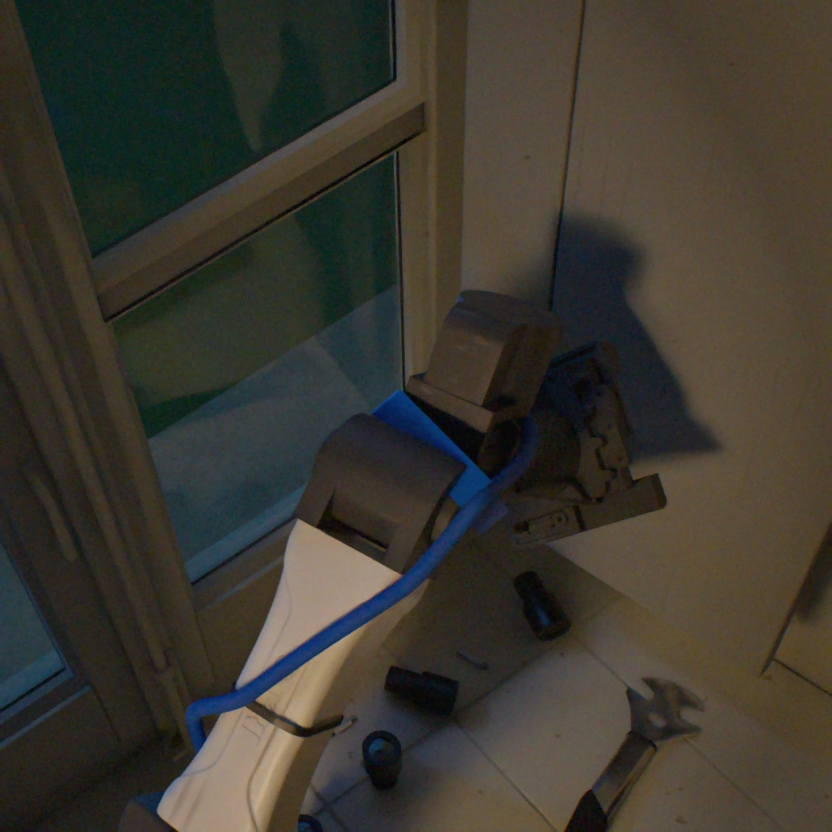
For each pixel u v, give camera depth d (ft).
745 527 2.554
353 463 1.931
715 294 2.201
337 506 1.956
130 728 3.449
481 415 1.964
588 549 3.077
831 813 3.118
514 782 3.351
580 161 2.246
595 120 2.155
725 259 2.131
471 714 3.500
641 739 3.297
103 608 2.984
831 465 2.252
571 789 3.302
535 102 2.238
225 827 1.977
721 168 2.014
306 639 1.939
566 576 3.712
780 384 2.220
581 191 2.293
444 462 1.887
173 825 2.032
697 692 3.395
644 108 2.056
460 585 3.773
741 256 2.100
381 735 3.307
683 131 2.025
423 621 3.723
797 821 3.124
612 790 3.211
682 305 2.282
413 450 1.912
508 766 3.381
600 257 2.368
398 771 3.316
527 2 2.103
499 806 3.315
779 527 2.472
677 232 2.176
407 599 1.950
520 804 3.306
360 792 3.426
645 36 1.962
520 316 1.990
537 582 3.619
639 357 2.467
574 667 3.521
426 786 3.395
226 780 1.987
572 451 2.224
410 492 1.872
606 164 2.202
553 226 2.414
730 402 2.349
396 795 3.398
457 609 3.723
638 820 3.212
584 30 2.048
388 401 2.049
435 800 3.365
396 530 1.877
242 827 1.961
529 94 2.236
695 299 2.247
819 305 2.040
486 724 3.471
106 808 3.566
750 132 1.927
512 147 2.359
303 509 1.969
